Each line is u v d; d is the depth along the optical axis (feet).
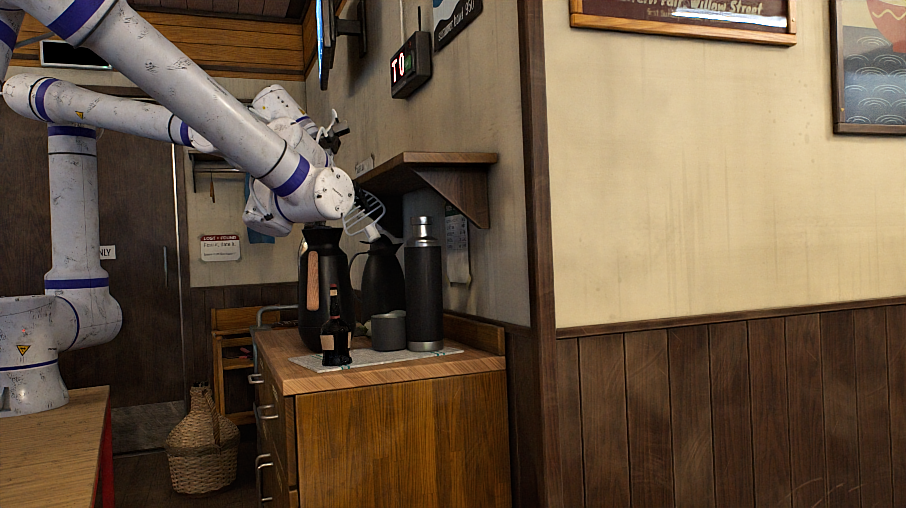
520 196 4.083
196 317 11.912
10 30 3.050
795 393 4.626
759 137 4.516
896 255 4.996
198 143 4.909
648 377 4.180
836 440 4.768
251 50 12.264
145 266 11.797
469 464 4.267
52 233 5.817
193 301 11.894
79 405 5.349
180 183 11.794
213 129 3.418
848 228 4.817
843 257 4.799
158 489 9.863
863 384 4.868
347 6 8.651
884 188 4.951
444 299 5.532
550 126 3.931
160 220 11.886
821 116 4.723
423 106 5.825
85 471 3.644
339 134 5.471
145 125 5.108
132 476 10.589
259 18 12.259
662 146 4.225
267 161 3.631
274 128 4.279
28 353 5.187
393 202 6.595
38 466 3.777
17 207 11.102
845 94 4.773
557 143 3.948
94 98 5.222
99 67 11.242
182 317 11.827
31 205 11.174
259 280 12.308
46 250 11.251
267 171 3.668
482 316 4.758
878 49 4.893
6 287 11.045
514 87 4.093
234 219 12.151
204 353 11.960
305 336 4.757
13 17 3.055
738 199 4.449
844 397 4.798
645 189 4.177
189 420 9.610
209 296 11.991
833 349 4.760
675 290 4.261
